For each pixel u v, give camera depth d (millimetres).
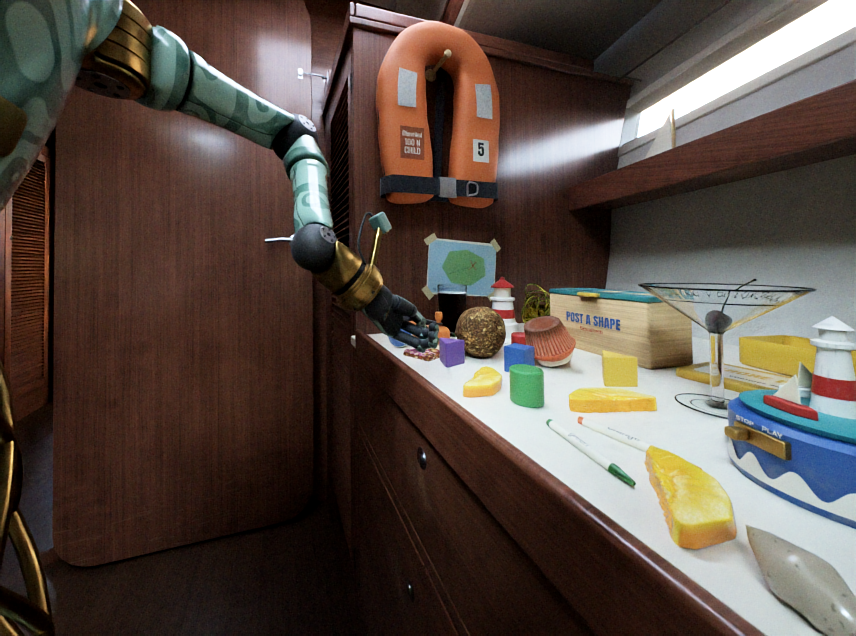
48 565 957
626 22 1081
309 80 1150
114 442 959
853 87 406
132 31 296
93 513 941
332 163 1079
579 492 228
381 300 378
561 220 951
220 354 1048
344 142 908
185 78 335
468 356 573
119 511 960
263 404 1084
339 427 970
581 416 327
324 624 793
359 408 722
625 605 157
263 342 1088
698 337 700
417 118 728
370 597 640
